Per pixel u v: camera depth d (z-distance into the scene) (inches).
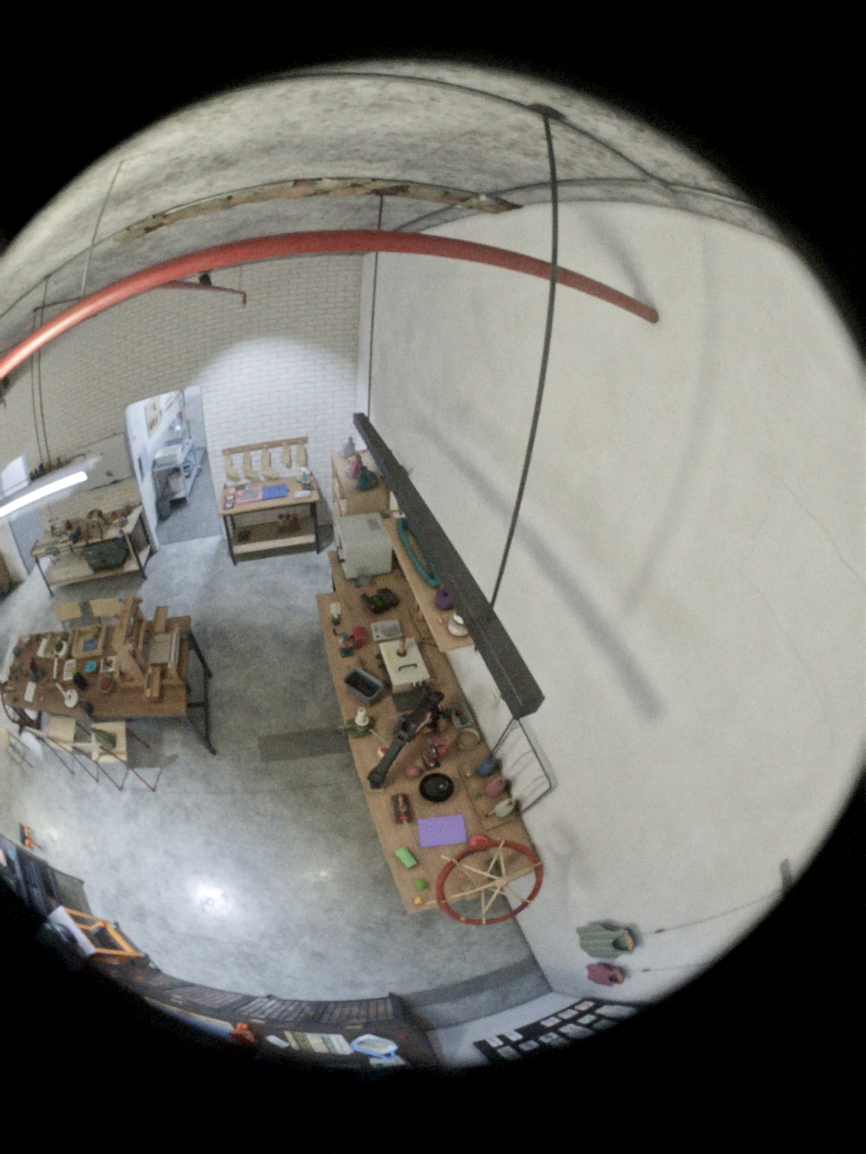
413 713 71.51
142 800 81.22
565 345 39.32
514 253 19.16
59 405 105.58
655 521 32.85
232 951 44.72
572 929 38.98
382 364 116.65
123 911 38.46
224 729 110.28
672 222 13.13
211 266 15.13
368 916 66.40
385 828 63.77
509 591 65.04
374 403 133.45
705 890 14.39
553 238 13.29
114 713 77.19
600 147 6.33
